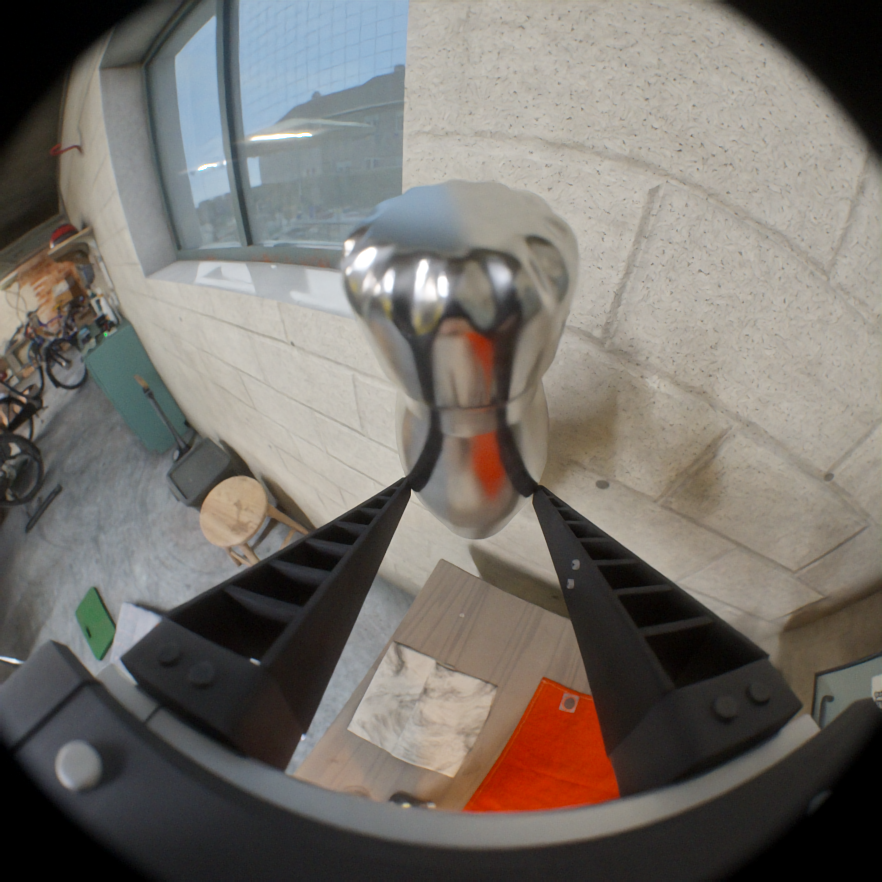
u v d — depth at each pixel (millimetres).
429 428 79
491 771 238
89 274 871
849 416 87
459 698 308
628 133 89
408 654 345
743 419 155
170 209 503
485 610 391
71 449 1499
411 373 51
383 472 505
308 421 529
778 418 134
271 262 470
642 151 93
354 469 562
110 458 1500
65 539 1022
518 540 435
